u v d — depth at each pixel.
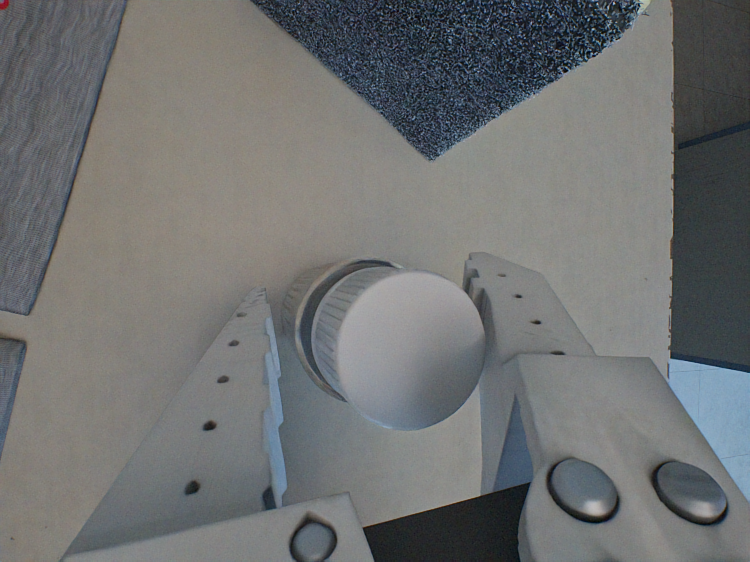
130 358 0.139
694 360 1.156
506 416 0.061
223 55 0.145
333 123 0.155
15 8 0.123
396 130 0.162
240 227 0.147
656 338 0.196
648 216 0.194
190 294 0.143
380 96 0.149
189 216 0.143
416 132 0.155
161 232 0.141
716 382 1.415
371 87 0.148
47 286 0.132
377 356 0.074
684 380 1.375
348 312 0.073
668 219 0.197
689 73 1.367
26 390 0.131
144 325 0.140
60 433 0.133
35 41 0.125
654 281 0.195
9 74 0.123
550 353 0.071
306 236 0.153
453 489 0.170
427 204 0.165
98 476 0.136
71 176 0.130
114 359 0.137
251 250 0.148
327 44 0.142
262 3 0.142
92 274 0.135
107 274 0.136
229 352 0.076
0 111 0.123
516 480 0.065
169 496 0.051
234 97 0.146
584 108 0.184
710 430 1.411
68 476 0.134
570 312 0.183
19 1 0.123
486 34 0.098
